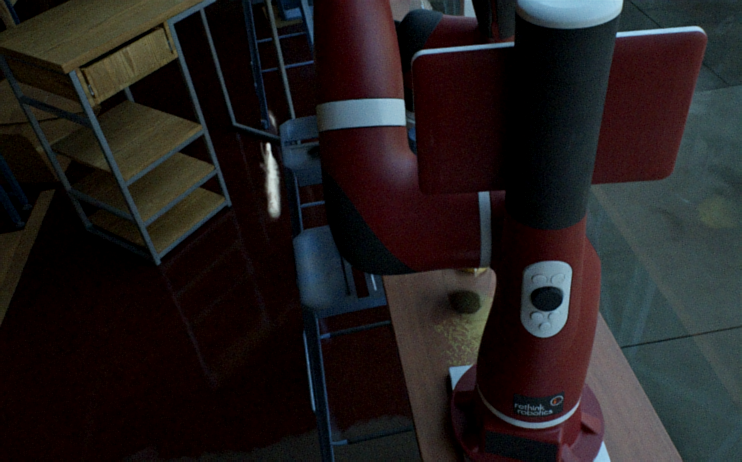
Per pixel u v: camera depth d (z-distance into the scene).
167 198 2.785
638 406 0.927
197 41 4.608
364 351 2.376
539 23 0.498
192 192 3.125
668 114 0.602
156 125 2.830
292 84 3.998
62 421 2.276
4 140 3.225
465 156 0.635
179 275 2.783
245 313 2.577
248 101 3.886
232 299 2.643
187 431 2.196
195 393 2.310
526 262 0.661
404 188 0.717
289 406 2.230
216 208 3.046
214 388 2.318
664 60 0.566
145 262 2.868
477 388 0.858
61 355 2.506
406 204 0.712
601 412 0.895
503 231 0.681
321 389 1.711
